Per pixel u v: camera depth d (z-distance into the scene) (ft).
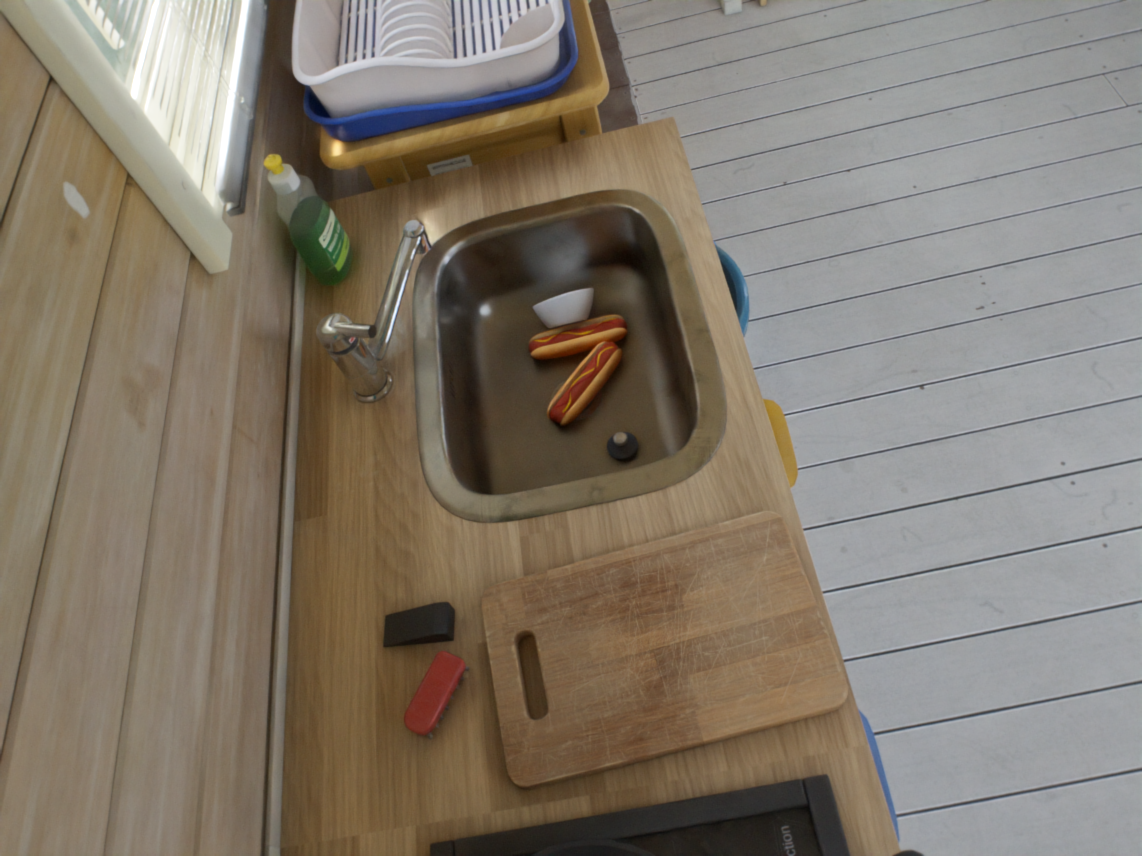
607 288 4.322
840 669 2.684
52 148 2.417
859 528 5.608
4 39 2.300
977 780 4.717
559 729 2.749
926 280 6.527
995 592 5.229
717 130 7.818
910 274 6.582
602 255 4.236
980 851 4.538
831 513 5.698
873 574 5.433
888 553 5.485
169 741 2.371
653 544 3.021
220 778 2.576
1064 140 6.989
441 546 3.251
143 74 3.296
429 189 4.321
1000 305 6.285
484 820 2.709
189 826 2.372
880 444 5.891
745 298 4.255
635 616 2.897
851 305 6.536
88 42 2.569
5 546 1.934
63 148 2.470
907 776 4.796
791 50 8.211
